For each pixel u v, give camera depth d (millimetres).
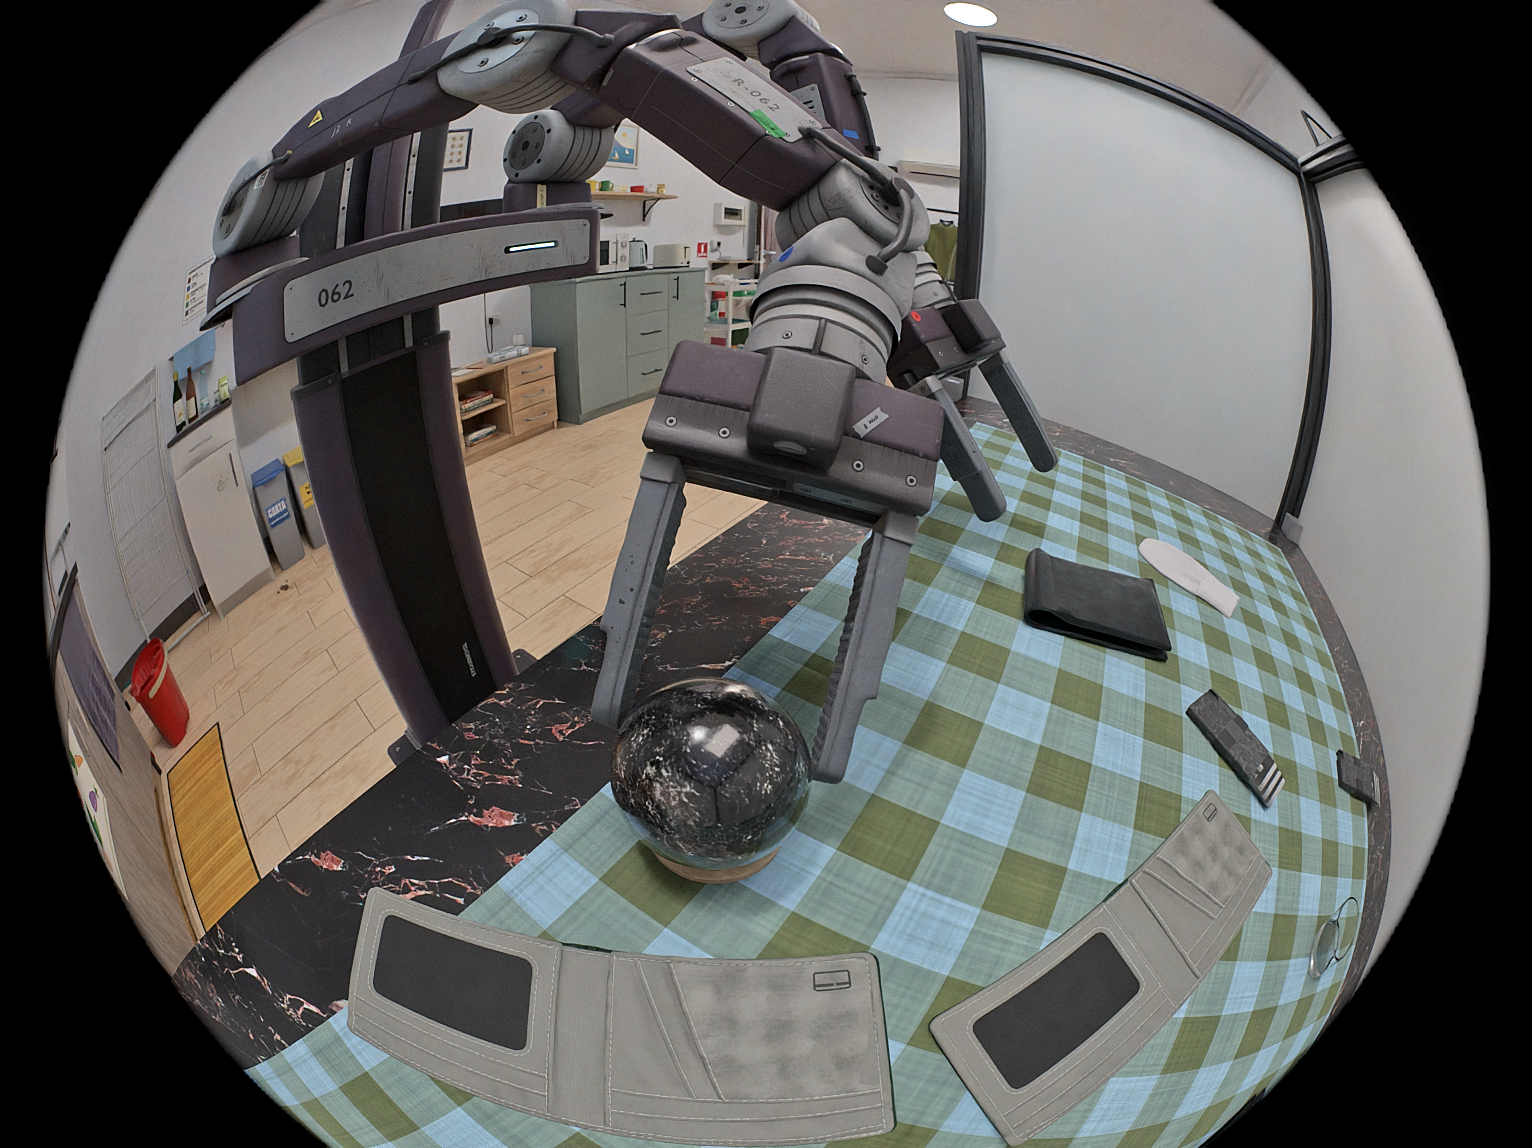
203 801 578
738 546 406
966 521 457
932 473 195
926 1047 119
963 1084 100
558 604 1546
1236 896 131
